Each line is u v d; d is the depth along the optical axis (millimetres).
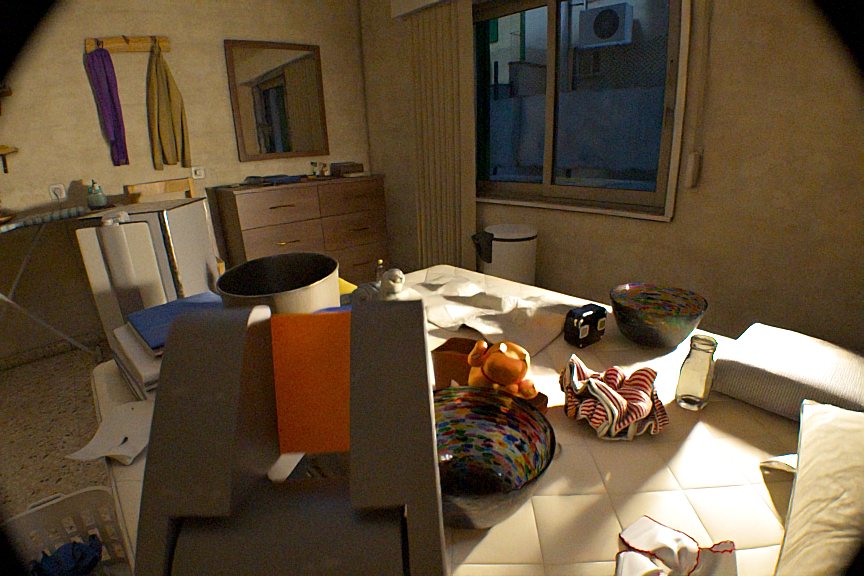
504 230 2350
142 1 2242
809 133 1459
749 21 1486
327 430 168
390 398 132
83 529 1027
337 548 114
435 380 877
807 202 1535
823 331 1602
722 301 1897
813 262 1574
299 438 167
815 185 1496
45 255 2266
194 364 135
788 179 1566
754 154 1636
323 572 110
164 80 2379
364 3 3145
